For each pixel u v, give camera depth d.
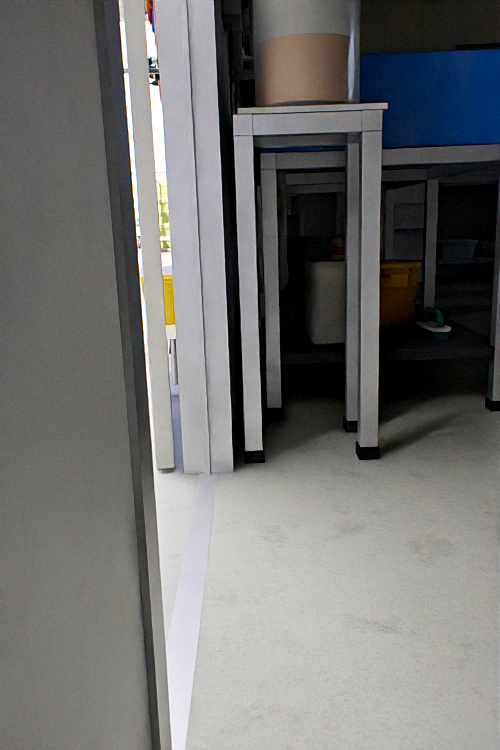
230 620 0.893
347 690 0.755
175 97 1.249
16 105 0.153
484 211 5.974
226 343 1.358
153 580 0.300
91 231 0.220
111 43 0.246
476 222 5.996
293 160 1.652
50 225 0.175
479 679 0.767
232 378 1.696
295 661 0.806
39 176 0.167
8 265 0.143
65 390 0.183
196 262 1.309
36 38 0.170
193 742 0.688
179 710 0.732
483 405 1.864
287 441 1.612
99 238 0.231
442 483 1.328
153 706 0.303
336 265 1.817
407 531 1.129
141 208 1.302
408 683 0.763
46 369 0.167
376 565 1.022
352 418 1.661
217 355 1.364
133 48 1.237
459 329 2.064
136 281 0.281
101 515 0.221
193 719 0.719
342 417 1.794
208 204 1.294
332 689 0.757
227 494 1.307
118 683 0.240
